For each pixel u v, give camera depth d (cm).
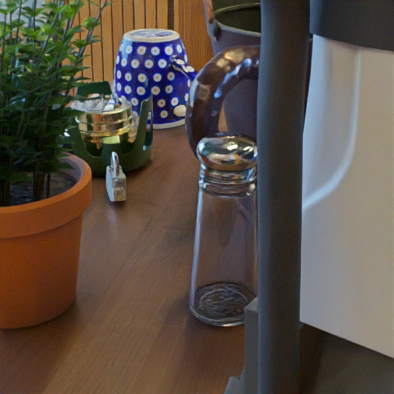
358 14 11.8
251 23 57.2
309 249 14.8
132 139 62.2
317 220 14.4
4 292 38.5
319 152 13.9
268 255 13.8
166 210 55.2
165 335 39.8
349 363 16.4
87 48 273.0
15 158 37.5
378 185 13.1
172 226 52.6
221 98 41.6
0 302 38.9
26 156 36.3
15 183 41.5
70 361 37.5
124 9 262.4
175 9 257.4
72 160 42.1
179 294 43.8
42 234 37.3
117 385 35.7
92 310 42.1
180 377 36.3
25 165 38.0
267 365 14.8
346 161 13.5
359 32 12.0
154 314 41.7
